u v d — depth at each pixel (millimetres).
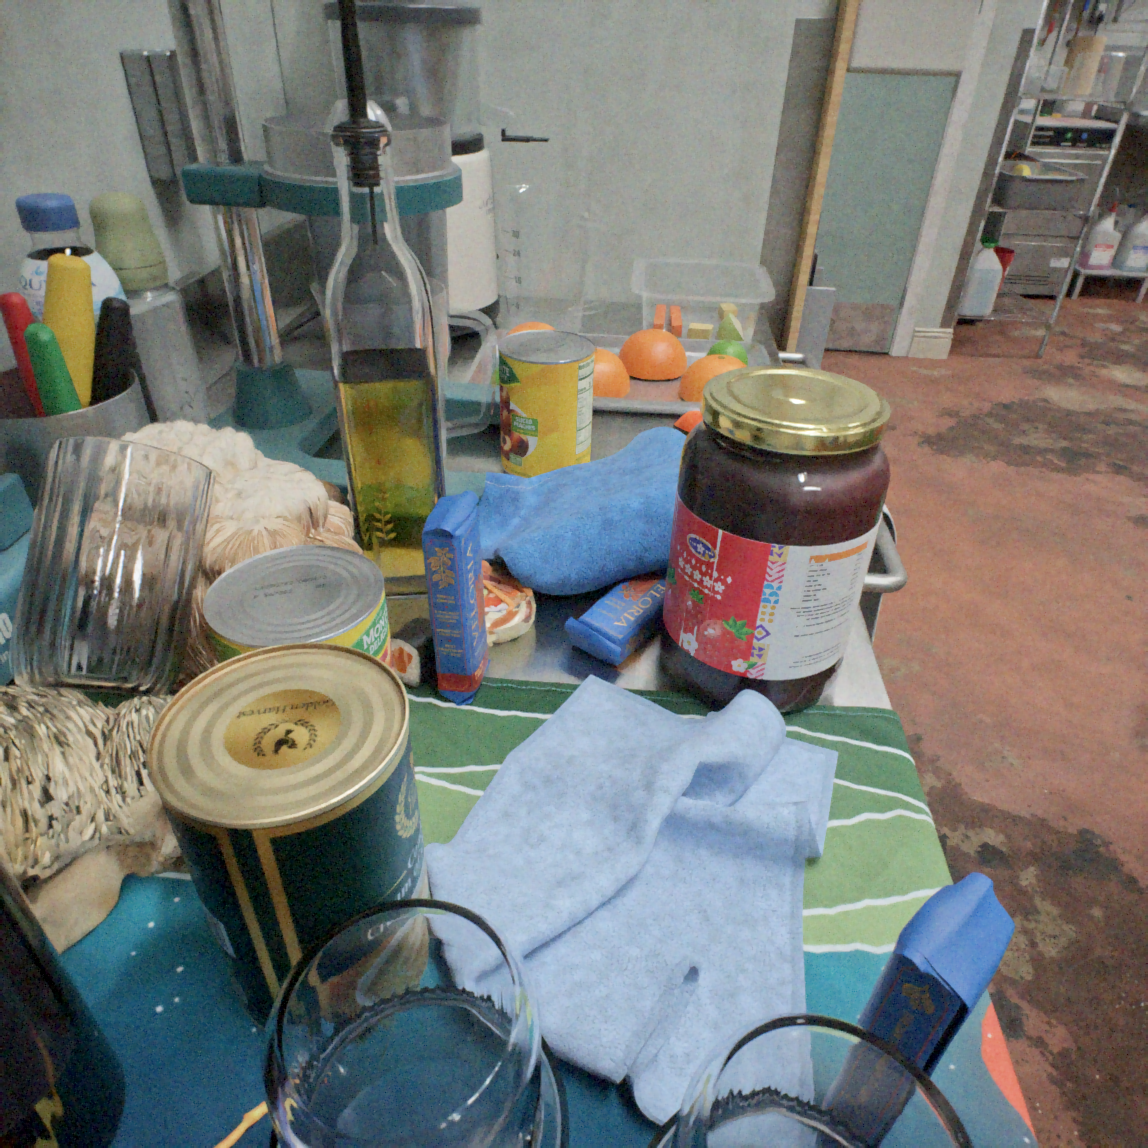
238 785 242
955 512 2475
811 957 333
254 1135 275
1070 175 3413
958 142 3146
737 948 332
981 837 1484
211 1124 277
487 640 478
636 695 453
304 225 1002
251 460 439
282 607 349
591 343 647
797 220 1023
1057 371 3520
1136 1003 1238
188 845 245
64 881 314
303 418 680
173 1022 305
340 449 705
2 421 469
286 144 516
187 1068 292
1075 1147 1076
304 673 283
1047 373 3496
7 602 435
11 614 438
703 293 1086
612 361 797
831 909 351
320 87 994
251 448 438
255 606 349
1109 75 4279
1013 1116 284
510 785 399
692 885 356
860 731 438
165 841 331
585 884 333
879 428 369
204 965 323
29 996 220
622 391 803
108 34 681
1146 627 2021
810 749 425
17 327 508
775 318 1093
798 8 904
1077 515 2479
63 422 478
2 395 532
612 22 928
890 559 613
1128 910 1368
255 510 405
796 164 989
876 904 353
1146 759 1654
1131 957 1299
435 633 422
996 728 1716
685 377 805
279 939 261
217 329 818
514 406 636
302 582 365
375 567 377
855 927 343
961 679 1842
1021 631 1995
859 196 3297
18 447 478
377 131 392
